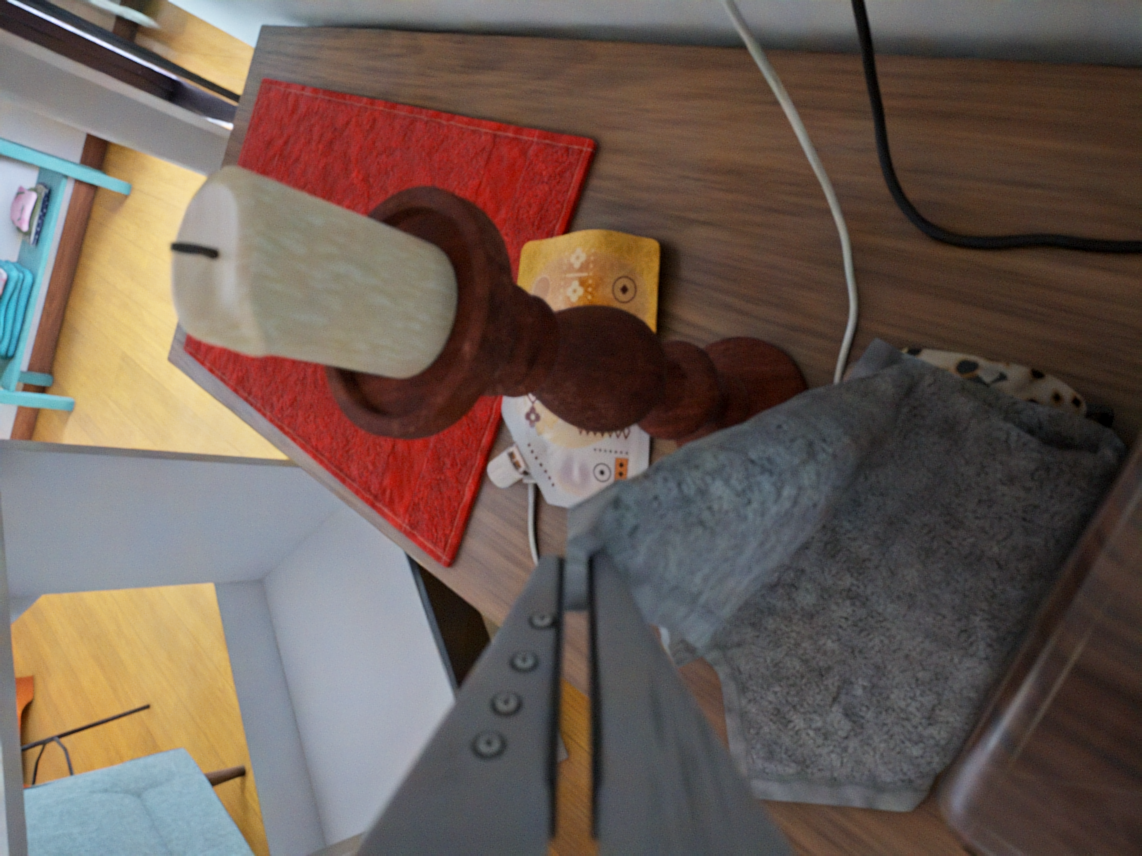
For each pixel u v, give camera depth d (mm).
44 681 2813
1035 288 304
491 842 81
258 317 154
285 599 1491
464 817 84
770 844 81
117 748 2366
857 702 324
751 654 349
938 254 328
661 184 425
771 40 421
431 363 198
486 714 101
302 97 680
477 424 492
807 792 334
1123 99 292
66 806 1521
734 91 402
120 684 2403
